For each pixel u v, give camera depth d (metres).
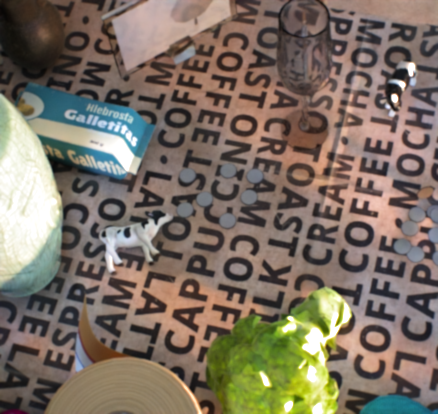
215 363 0.882
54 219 0.928
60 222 0.965
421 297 1.004
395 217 1.050
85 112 1.071
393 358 0.976
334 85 1.139
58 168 1.117
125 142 1.059
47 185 0.892
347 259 1.032
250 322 0.887
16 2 1.072
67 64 1.187
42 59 1.144
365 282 1.018
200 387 0.979
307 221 1.057
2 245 0.866
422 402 0.952
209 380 0.930
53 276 1.046
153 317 1.019
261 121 1.123
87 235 1.072
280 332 0.858
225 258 1.045
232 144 1.112
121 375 0.747
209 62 1.170
